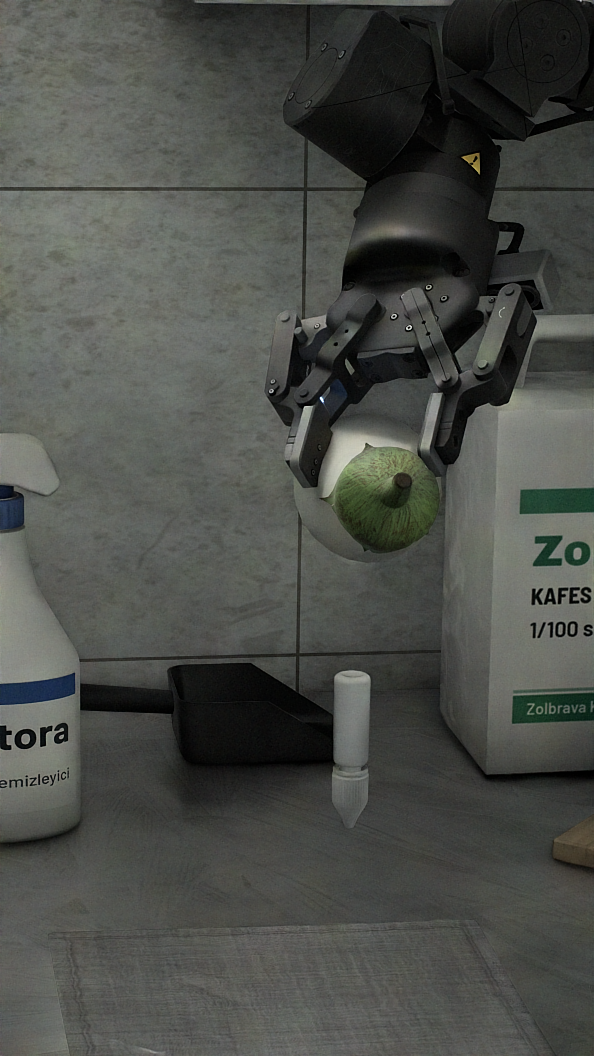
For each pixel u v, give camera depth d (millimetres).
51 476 1491
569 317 1646
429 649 1842
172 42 1717
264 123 1738
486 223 1325
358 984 1326
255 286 1763
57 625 1517
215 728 1655
